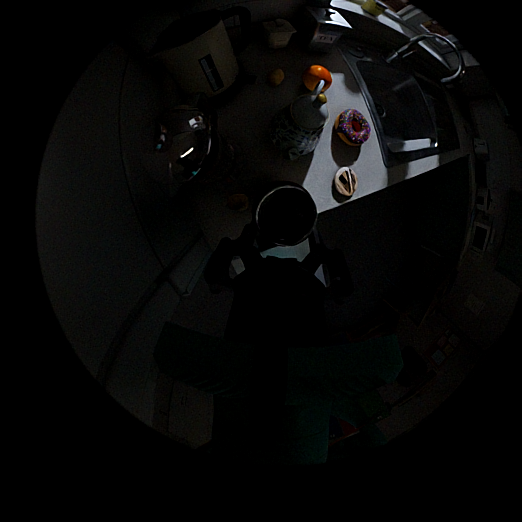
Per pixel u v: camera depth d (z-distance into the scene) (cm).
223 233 37.6
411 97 41.8
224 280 12.4
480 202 58.2
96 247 7.8
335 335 193.0
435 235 124.7
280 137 28.1
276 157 35.0
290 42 25.3
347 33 22.4
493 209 50.1
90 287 5.1
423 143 44.7
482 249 59.1
